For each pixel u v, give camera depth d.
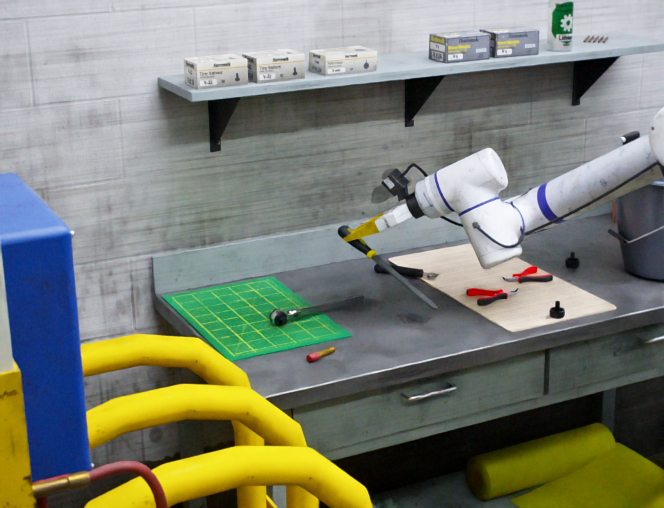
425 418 2.636
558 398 2.818
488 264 2.623
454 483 3.476
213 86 2.661
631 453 3.455
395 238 3.217
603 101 3.461
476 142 3.294
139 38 2.777
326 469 1.693
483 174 2.608
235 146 2.963
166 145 2.879
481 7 3.184
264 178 3.024
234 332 2.690
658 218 2.890
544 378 2.790
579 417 3.757
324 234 3.112
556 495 3.383
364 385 2.474
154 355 2.034
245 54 2.743
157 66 2.815
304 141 3.048
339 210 3.151
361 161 3.141
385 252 3.215
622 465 3.415
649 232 2.909
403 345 2.611
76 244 2.842
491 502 3.370
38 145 2.736
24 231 1.188
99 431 1.767
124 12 2.744
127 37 2.763
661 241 2.912
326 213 3.135
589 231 3.382
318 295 2.918
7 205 1.274
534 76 3.324
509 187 3.388
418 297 2.677
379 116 3.130
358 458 3.400
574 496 3.373
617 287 2.941
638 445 3.915
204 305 2.856
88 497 3.038
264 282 3.005
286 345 2.613
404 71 2.850
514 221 2.648
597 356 2.825
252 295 2.917
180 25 2.814
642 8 3.435
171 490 1.579
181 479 1.586
